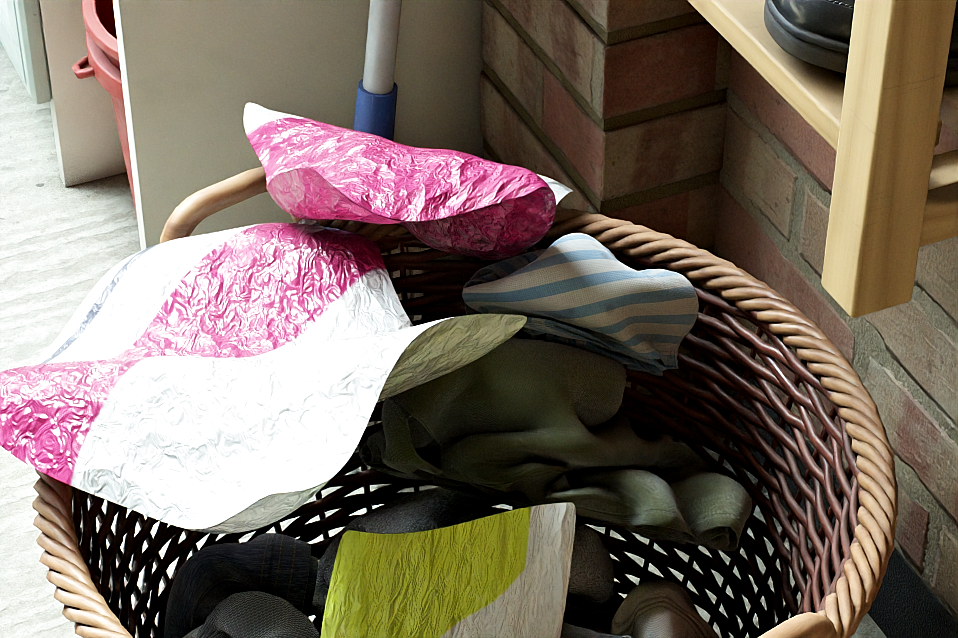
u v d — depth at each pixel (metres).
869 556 1.339
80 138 2.151
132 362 1.340
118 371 1.335
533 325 1.496
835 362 1.473
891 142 0.978
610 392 1.483
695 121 1.749
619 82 1.695
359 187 1.420
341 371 1.283
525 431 1.460
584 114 1.741
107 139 2.164
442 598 1.210
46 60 2.091
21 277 2.070
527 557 1.221
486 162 1.442
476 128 1.972
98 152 2.169
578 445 1.445
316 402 1.274
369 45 1.718
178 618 1.467
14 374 1.365
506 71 1.867
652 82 1.708
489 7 1.865
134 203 2.066
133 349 1.435
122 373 1.333
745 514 1.484
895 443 1.646
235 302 1.444
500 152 1.924
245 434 1.276
